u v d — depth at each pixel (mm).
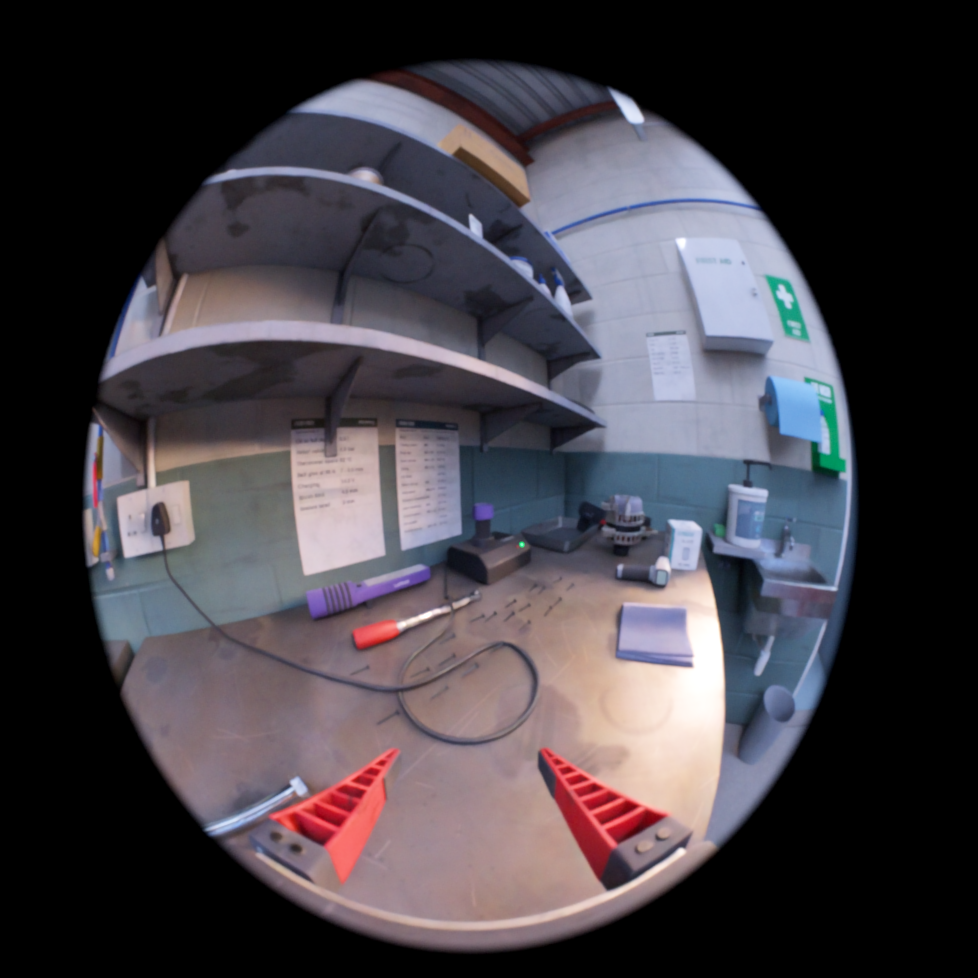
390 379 409
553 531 972
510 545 645
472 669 313
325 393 418
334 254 334
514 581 579
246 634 302
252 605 360
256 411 348
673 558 522
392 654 339
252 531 364
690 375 691
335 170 225
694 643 256
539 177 877
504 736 206
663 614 326
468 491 776
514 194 420
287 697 214
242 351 175
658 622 322
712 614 299
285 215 174
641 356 852
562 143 601
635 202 550
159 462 185
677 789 80
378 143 187
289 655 291
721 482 658
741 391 512
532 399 599
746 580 493
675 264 566
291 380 310
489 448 827
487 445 801
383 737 198
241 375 226
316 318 401
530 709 231
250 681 210
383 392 481
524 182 415
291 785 97
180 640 193
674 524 543
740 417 542
